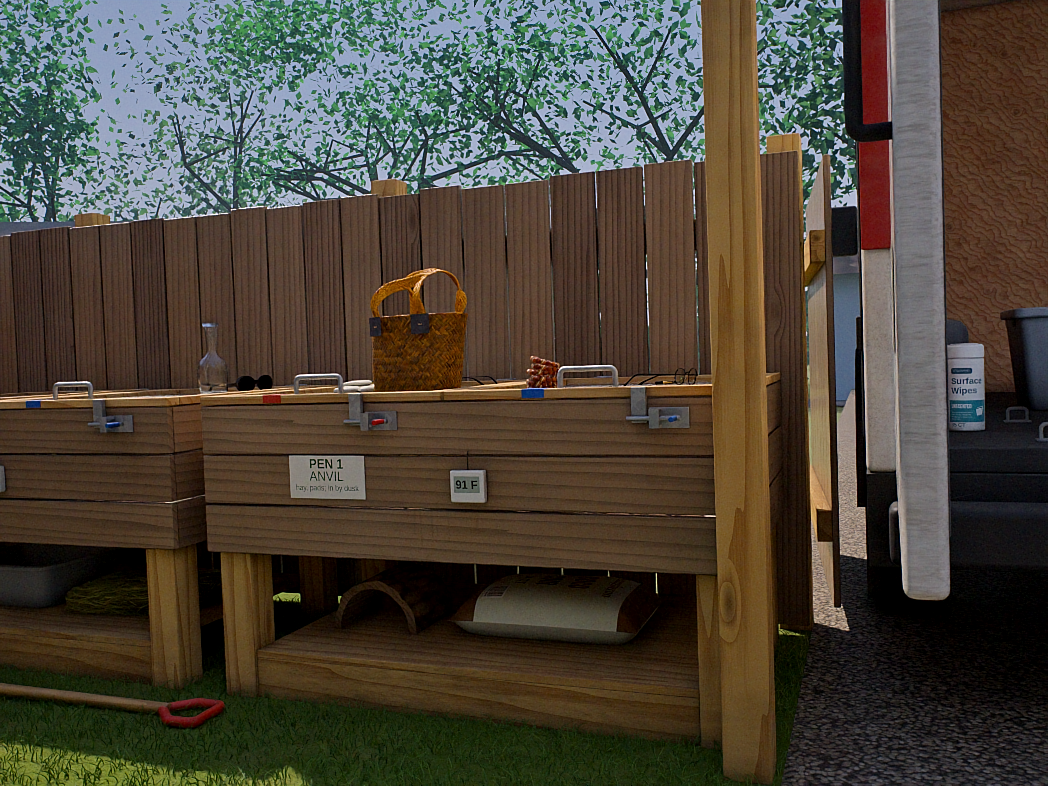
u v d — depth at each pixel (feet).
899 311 3.219
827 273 8.710
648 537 6.269
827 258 8.704
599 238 9.127
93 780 6.123
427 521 6.840
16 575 9.137
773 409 7.792
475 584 9.450
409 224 9.834
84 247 11.370
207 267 10.754
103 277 11.289
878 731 6.441
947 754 6.044
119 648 8.032
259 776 6.092
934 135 3.144
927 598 3.225
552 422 6.469
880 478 6.207
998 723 6.502
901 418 3.233
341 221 10.120
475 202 9.563
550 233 9.338
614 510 6.343
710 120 5.650
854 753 6.108
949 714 6.690
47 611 8.995
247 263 10.561
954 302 12.436
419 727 6.809
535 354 9.411
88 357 11.426
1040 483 5.880
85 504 7.964
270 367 10.517
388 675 7.124
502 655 7.170
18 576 9.130
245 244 10.559
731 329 5.663
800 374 8.529
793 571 8.629
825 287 8.798
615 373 6.353
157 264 11.000
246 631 7.527
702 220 8.774
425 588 8.189
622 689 6.483
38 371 11.717
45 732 6.877
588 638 7.323
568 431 6.432
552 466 6.484
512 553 6.617
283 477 7.256
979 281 12.321
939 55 3.271
